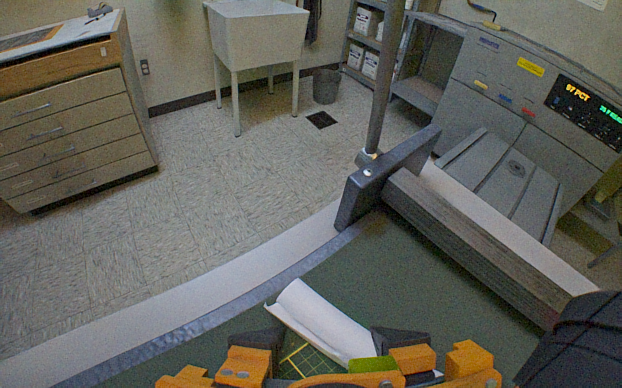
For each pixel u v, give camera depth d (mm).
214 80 1862
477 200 340
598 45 1161
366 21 2363
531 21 1520
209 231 1023
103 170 908
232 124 1734
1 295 352
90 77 709
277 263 225
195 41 1580
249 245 1017
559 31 1371
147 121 1280
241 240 1028
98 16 848
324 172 1509
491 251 175
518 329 148
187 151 1420
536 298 134
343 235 237
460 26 1656
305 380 63
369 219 258
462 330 155
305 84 2429
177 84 1642
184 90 1709
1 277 395
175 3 1332
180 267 829
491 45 1214
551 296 131
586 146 910
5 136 473
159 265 801
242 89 2103
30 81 508
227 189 1259
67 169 747
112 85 800
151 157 1104
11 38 563
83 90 704
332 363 128
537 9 1451
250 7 1624
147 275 741
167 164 1292
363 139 1849
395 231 248
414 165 306
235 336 94
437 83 2374
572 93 924
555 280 215
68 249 655
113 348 102
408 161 272
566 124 985
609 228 922
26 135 548
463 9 1932
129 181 1105
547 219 701
